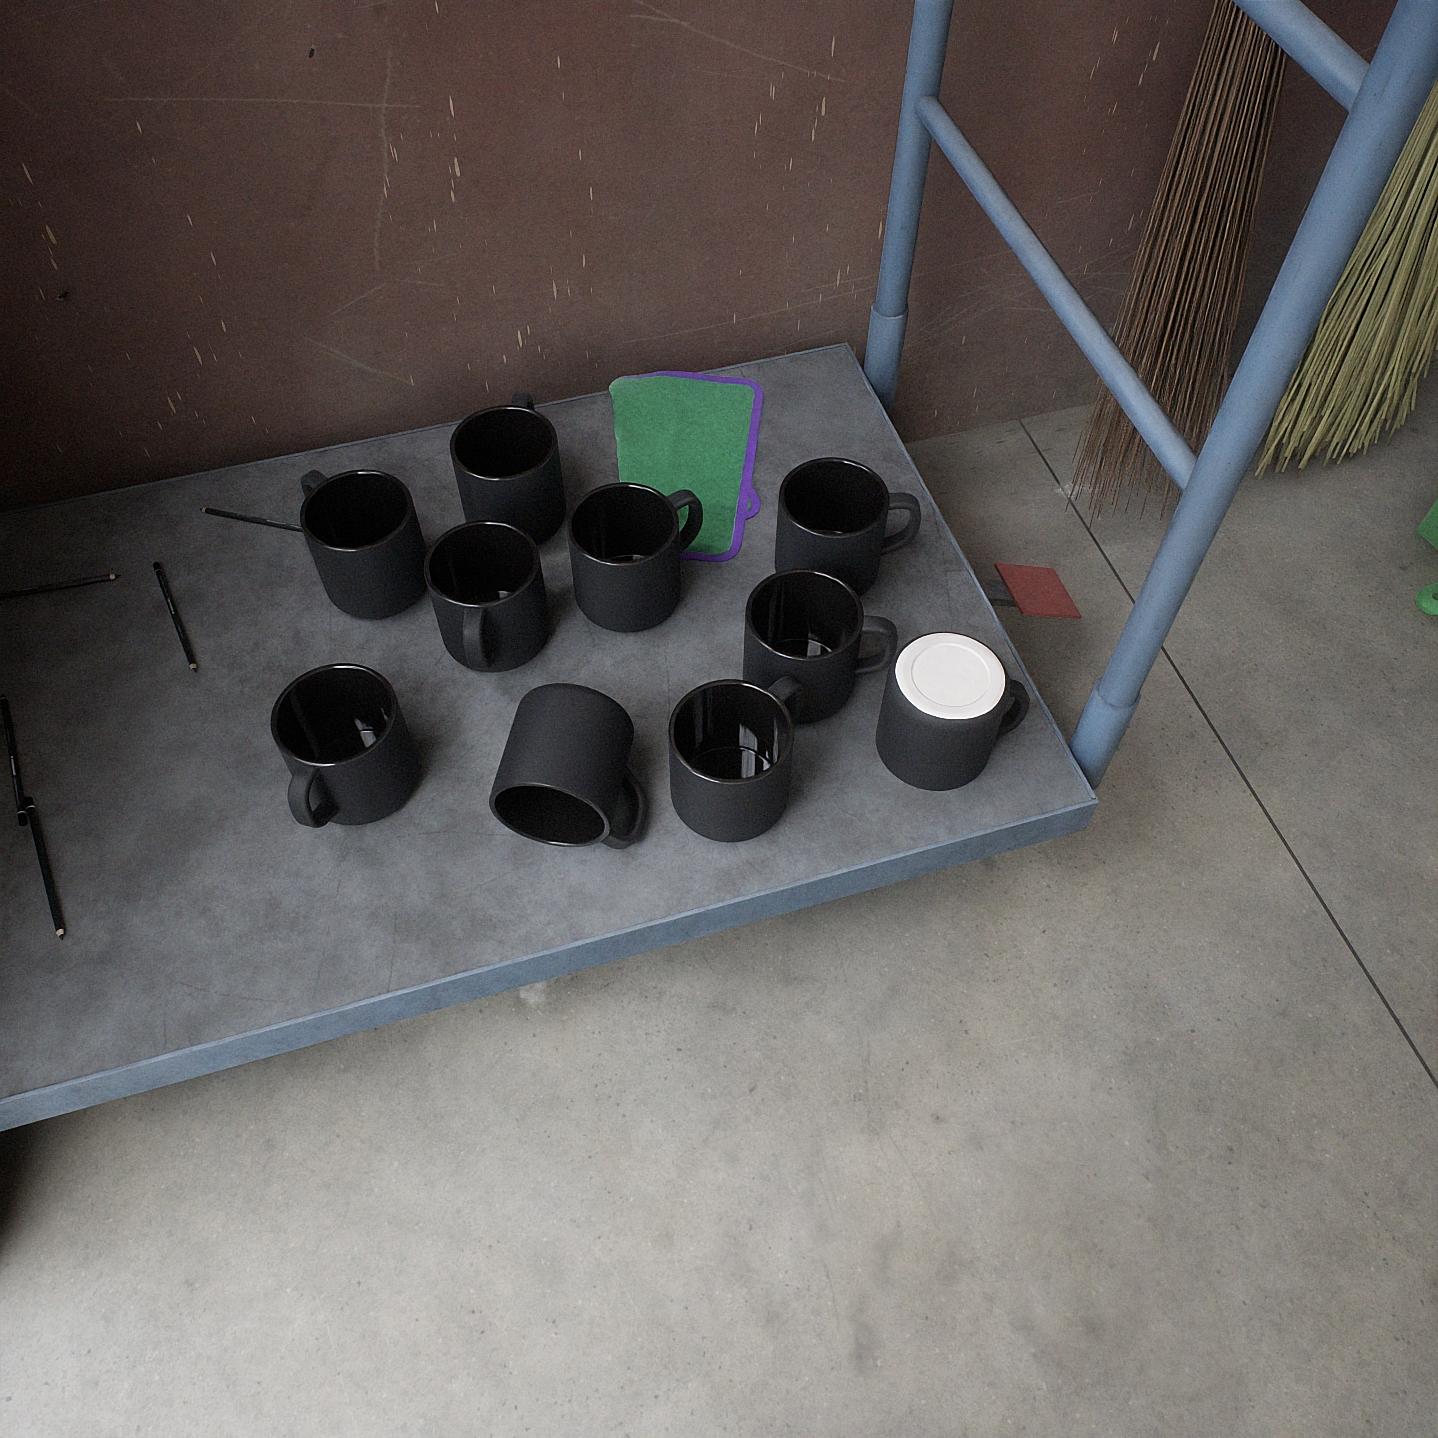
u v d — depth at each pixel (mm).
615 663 980
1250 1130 971
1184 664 1220
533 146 986
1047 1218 934
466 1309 897
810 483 999
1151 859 1101
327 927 855
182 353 1041
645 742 939
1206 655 1226
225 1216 932
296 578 1027
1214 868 1097
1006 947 1054
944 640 884
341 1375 874
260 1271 911
